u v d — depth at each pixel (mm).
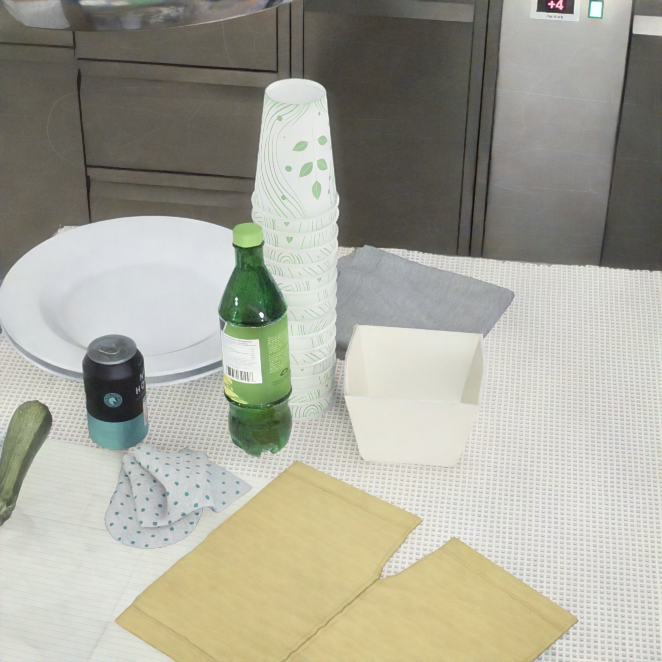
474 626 1251
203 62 2711
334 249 1389
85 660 1219
